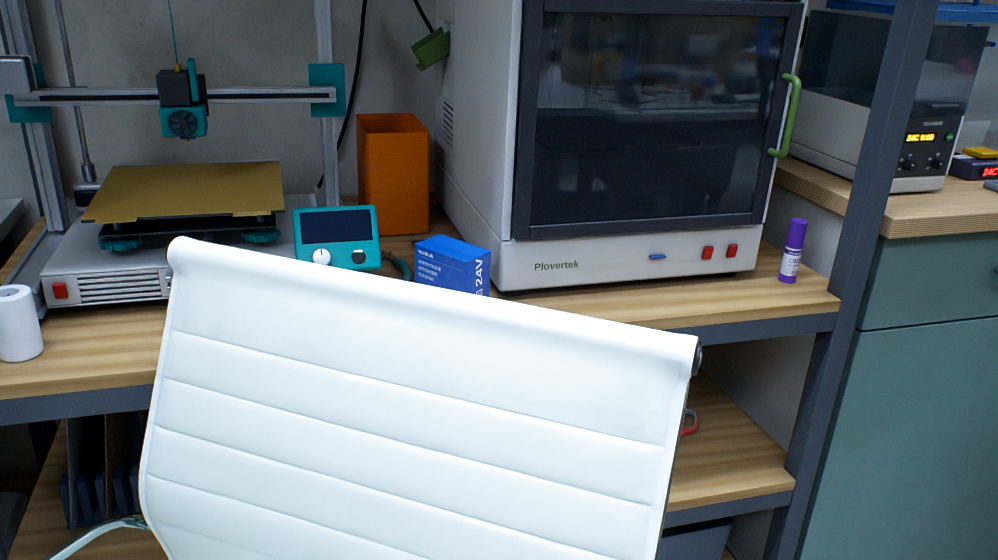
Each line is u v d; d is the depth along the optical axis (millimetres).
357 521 696
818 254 1211
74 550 726
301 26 1294
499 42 926
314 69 1057
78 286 915
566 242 1013
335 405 696
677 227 1040
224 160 1347
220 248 746
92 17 1202
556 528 635
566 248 1017
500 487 649
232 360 732
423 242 980
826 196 1169
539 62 891
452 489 662
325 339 701
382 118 1298
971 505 1408
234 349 733
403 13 1333
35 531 1036
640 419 618
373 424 685
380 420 682
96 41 1217
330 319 701
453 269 945
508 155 940
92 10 1198
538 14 868
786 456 1265
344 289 696
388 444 681
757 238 1102
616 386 623
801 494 1222
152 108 1279
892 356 1184
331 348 699
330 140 1112
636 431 619
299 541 720
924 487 1345
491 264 1040
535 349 643
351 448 691
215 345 740
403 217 1226
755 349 1394
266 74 1309
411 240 1221
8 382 793
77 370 821
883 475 1298
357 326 692
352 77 1352
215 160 1342
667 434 616
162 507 764
